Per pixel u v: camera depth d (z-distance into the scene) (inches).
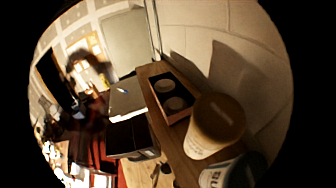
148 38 32.54
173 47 18.47
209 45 9.20
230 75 7.92
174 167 7.18
